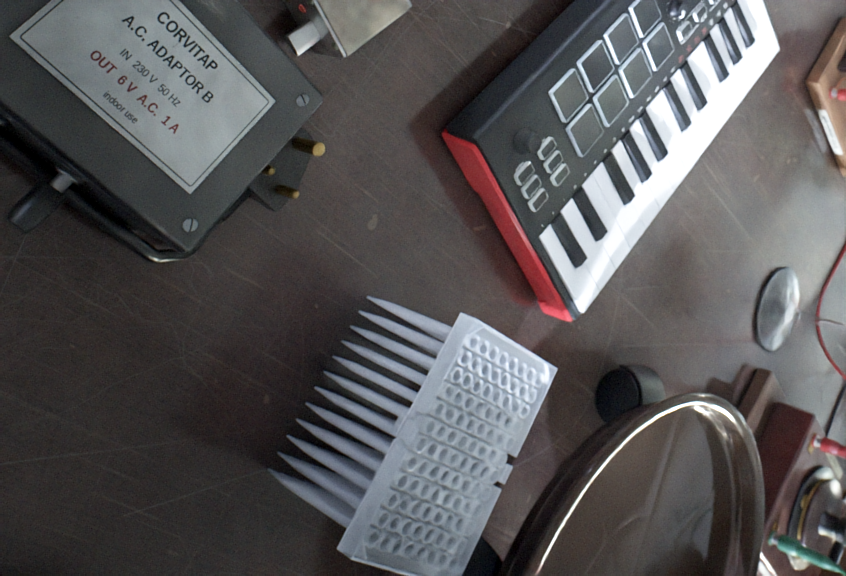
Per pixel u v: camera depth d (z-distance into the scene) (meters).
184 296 0.469
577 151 0.642
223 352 0.488
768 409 0.914
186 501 0.477
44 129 0.354
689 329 0.828
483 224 0.626
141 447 0.458
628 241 0.690
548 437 0.691
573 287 0.646
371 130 0.551
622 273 0.747
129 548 0.456
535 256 0.623
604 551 0.644
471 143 0.576
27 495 0.419
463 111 0.593
